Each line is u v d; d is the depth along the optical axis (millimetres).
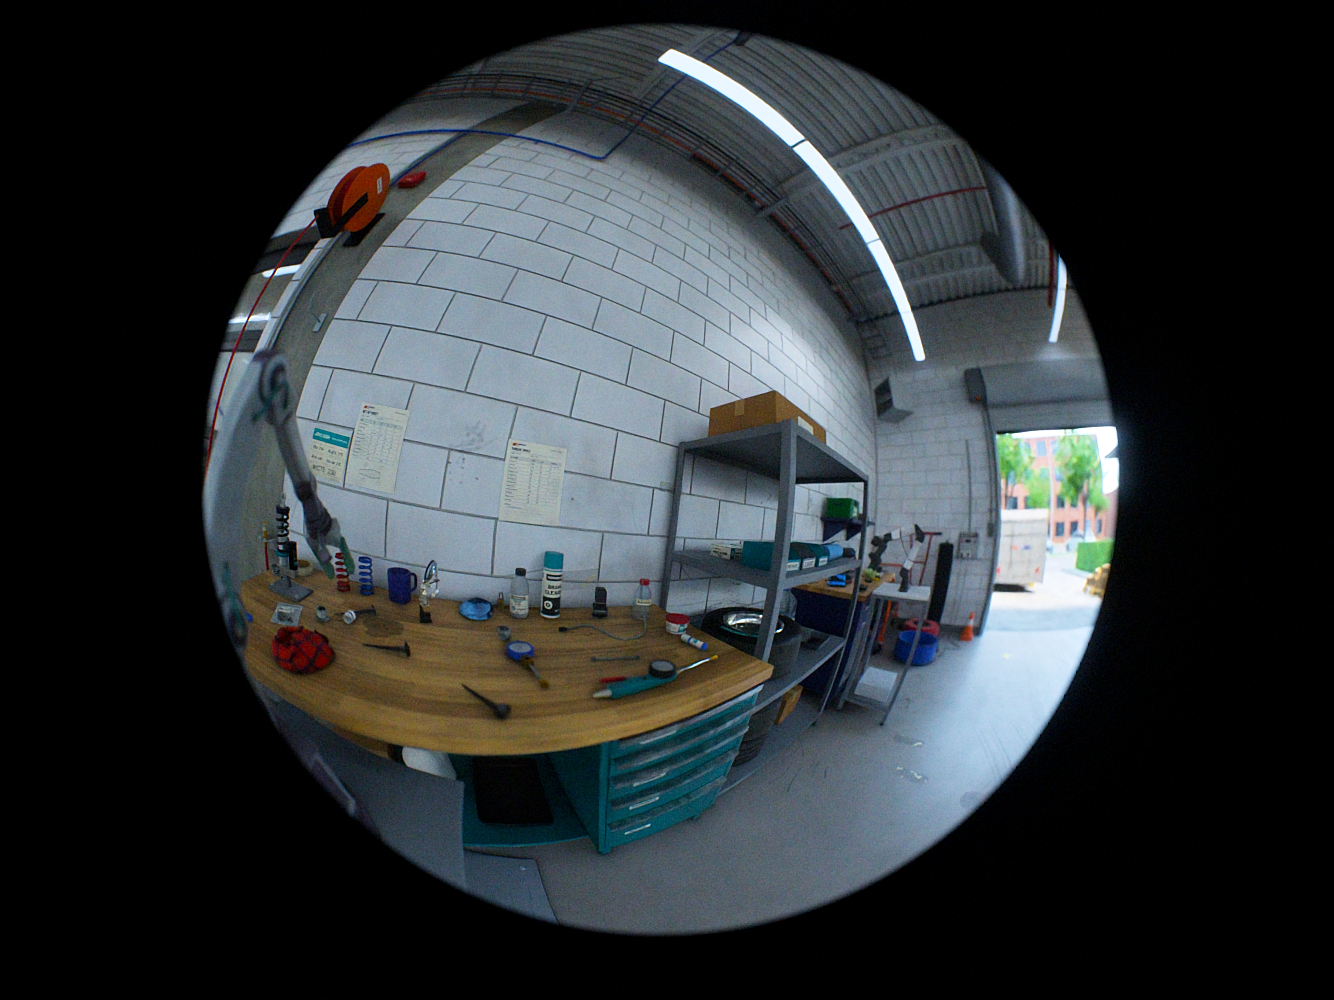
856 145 700
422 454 676
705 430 1341
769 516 1621
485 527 793
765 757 817
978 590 1650
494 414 819
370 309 490
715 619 1069
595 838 296
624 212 1109
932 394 2585
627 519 1091
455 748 196
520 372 867
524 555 862
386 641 335
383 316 534
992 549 1603
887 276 1666
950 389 2314
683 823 482
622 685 461
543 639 636
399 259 512
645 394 1157
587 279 1004
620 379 1092
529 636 631
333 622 257
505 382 837
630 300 1126
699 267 1405
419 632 439
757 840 335
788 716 1143
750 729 793
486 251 737
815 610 1561
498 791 409
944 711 676
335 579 410
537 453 903
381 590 527
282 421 107
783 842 288
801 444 981
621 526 1075
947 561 2058
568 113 604
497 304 798
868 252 2147
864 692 1127
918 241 1491
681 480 1230
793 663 889
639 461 1130
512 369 850
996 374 1445
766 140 1106
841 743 849
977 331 1727
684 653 685
